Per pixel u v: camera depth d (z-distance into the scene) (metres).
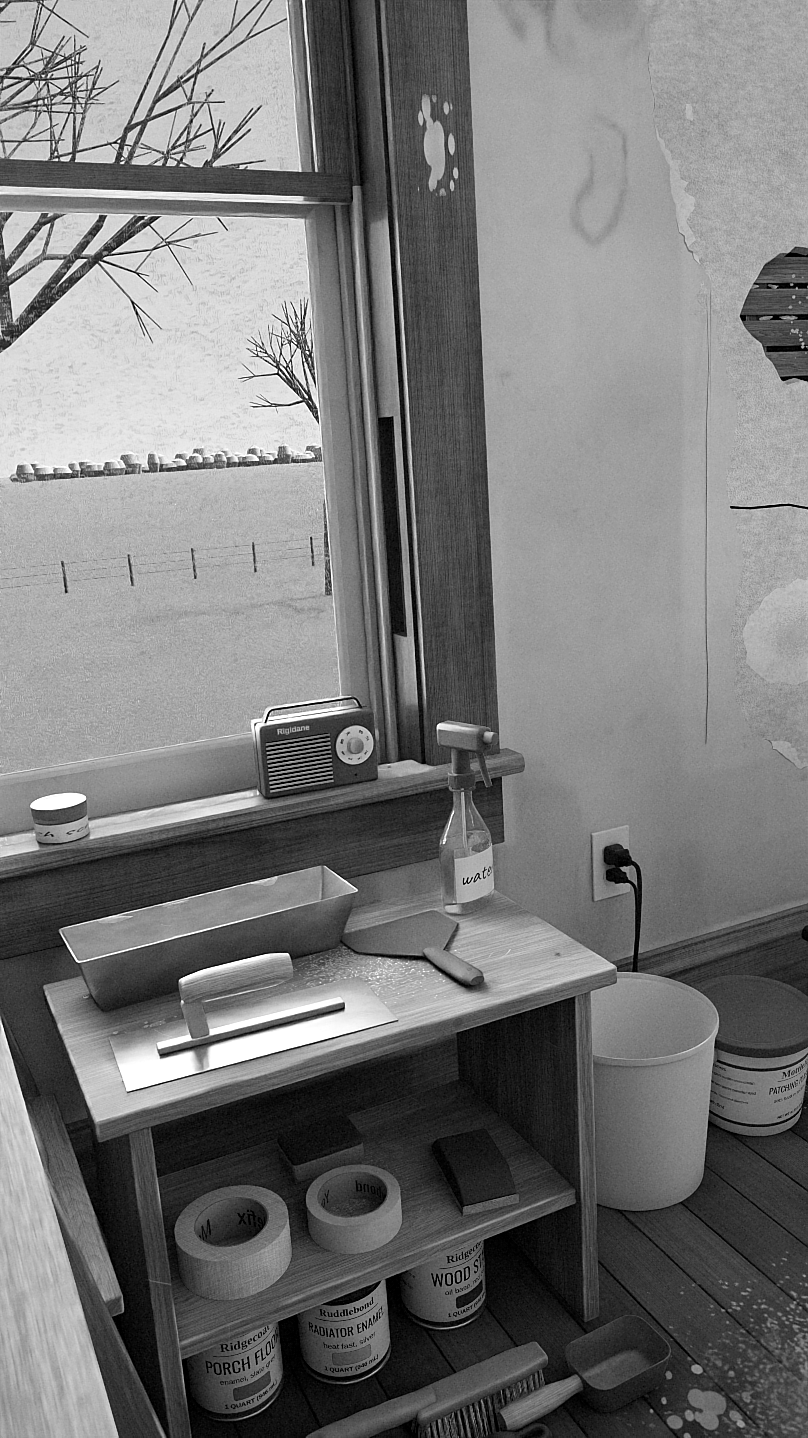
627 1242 1.482
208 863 1.461
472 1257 1.347
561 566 1.632
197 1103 1.061
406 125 1.389
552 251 1.531
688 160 1.597
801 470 1.793
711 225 1.631
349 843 1.545
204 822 1.419
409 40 1.371
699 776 1.822
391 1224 1.251
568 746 1.698
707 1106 1.556
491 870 1.439
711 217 1.629
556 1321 1.357
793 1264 1.424
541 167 1.500
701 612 1.760
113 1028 1.190
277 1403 1.266
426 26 1.377
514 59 1.455
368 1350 1.283
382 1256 1.228
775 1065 1.632
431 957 1.282
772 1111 1.664
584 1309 1.348
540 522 1.603
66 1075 1.452
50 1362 0.307
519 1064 1.399
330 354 1.569
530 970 1.258
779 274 1.722
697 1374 1.268
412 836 1.587
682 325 1.644
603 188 1.546
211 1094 1.065
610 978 1.253
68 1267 0.344
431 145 1.407
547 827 1.709
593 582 1.662
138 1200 1.064
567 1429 1.209
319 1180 1.307
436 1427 1.222
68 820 1.353
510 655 1.623
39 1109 1.320
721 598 1.770
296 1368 1.313
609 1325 1.291
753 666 1.826
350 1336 1.269
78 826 1.363
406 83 1.379
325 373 1.573
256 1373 1.241
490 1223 1.271
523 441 1.567
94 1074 1.102
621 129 1.541
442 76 1.397
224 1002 1.231
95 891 1.403
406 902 1.469
